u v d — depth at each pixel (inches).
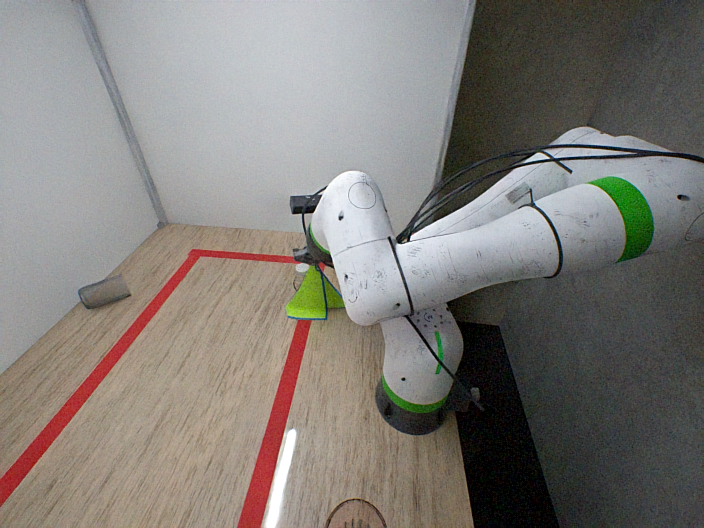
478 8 46.32
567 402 51.08
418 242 19.23
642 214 17.05
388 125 38.71
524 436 61.41
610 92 48.23
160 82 38.23
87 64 35.96
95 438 25.65
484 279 18.52
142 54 36.71
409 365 22.04
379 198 19.88
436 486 23.51
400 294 18.12
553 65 49.12
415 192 43.42
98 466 24.16
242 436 25.87
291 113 38.89
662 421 34.81
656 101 39.72
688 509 31.58
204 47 35.72
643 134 41.11
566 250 17.59
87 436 25.76
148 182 45.24
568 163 23.21
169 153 43.29
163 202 47.87
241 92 38.03
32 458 24.56
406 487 23.41
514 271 18.39
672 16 38.97
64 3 33.23
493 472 56.60
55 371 30.09
